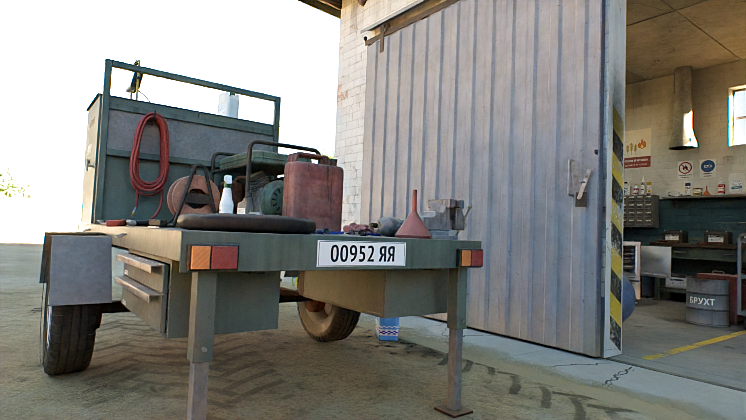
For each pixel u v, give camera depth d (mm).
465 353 3149
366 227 2582
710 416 2165
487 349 3291
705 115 6766
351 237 1723
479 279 3897
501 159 3819
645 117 7413
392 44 5047
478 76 4067
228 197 2279
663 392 2492
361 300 2162
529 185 3576
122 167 3173
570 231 3310
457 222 2307
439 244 1988
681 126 6733
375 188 5124
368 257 1766
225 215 1552
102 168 3063
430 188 4448
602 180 3200
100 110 3103
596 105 3218
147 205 3261
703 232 6694
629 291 3584
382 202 5000
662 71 7014
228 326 1624
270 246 1533
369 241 1771
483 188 3924
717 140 6631
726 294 4615
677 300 6691
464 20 4239
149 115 3162
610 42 3296
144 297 1559
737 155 6436
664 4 5058
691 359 3242
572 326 3236
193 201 2926
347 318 3125
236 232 1472
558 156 3415
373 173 5169
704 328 4492
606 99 3268
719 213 6558
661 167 7183
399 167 4826
